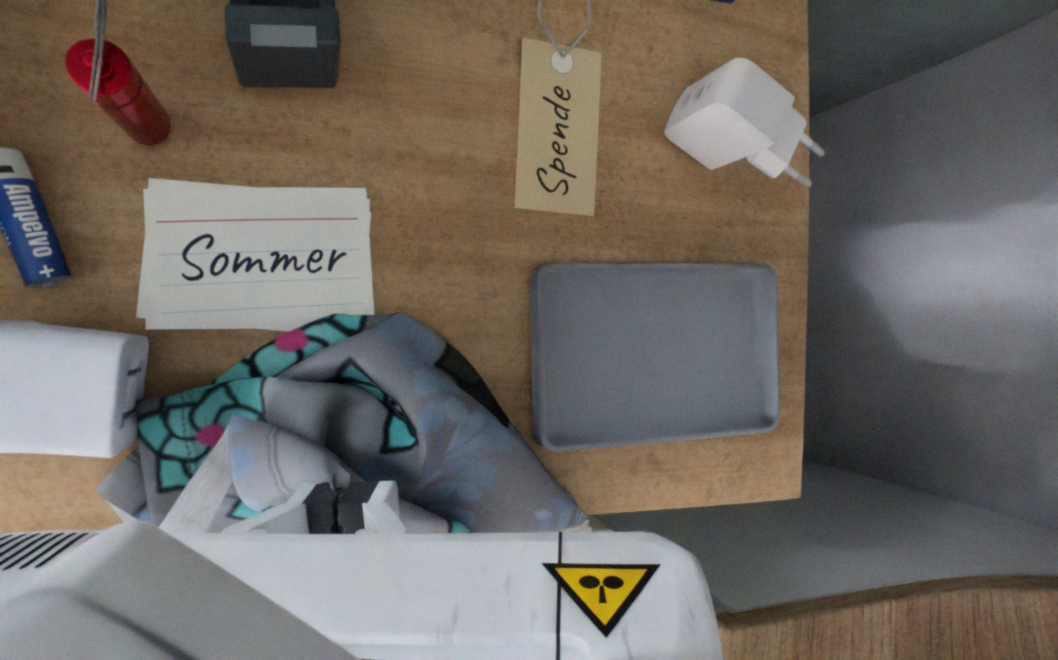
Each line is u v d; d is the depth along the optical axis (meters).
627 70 0.304
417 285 0.274
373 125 0.268
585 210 0.297
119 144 0.238
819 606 0.427
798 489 0.337
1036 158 0.652
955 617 0.456
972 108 0.712
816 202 0.948
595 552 0.143
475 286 0.282
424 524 0.236
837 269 0.906
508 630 0.120
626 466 0.305
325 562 0.144
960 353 0.717
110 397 0.201
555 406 0.291
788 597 0.443
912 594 0.448
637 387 0.304
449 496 0.264
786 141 0.281
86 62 0.177
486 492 0.265
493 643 0.119
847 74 0.792
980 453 0.692
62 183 0.233
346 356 0.237
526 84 0.287
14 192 0.217
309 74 0.244
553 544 0.147
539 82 0.289
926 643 0.448
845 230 0.893
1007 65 0.685
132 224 0.240
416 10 0.273
